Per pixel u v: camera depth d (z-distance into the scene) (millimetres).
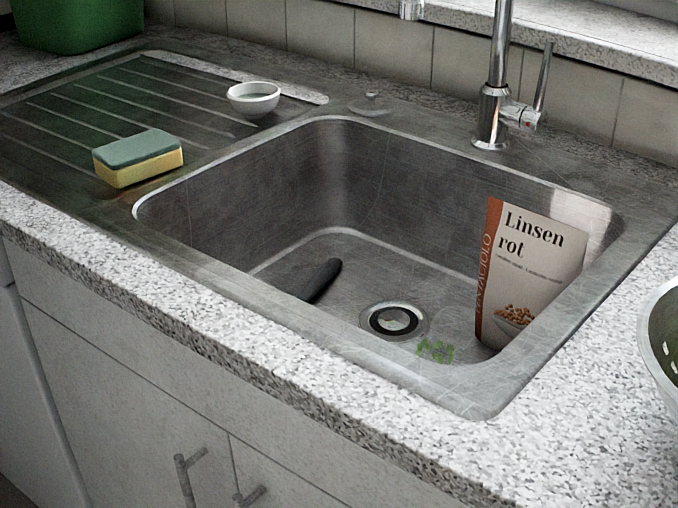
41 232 778
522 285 864
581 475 568
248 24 1273
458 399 616
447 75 1114
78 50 1222
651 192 924
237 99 994
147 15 1402
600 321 716
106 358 907
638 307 738
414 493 678
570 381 648
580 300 735
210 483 916
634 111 983
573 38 955
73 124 1007
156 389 868
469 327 977
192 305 693
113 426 1010
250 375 654
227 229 972
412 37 1111
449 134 1011
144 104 1059
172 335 697
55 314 935
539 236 839
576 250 823
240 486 871
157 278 723
